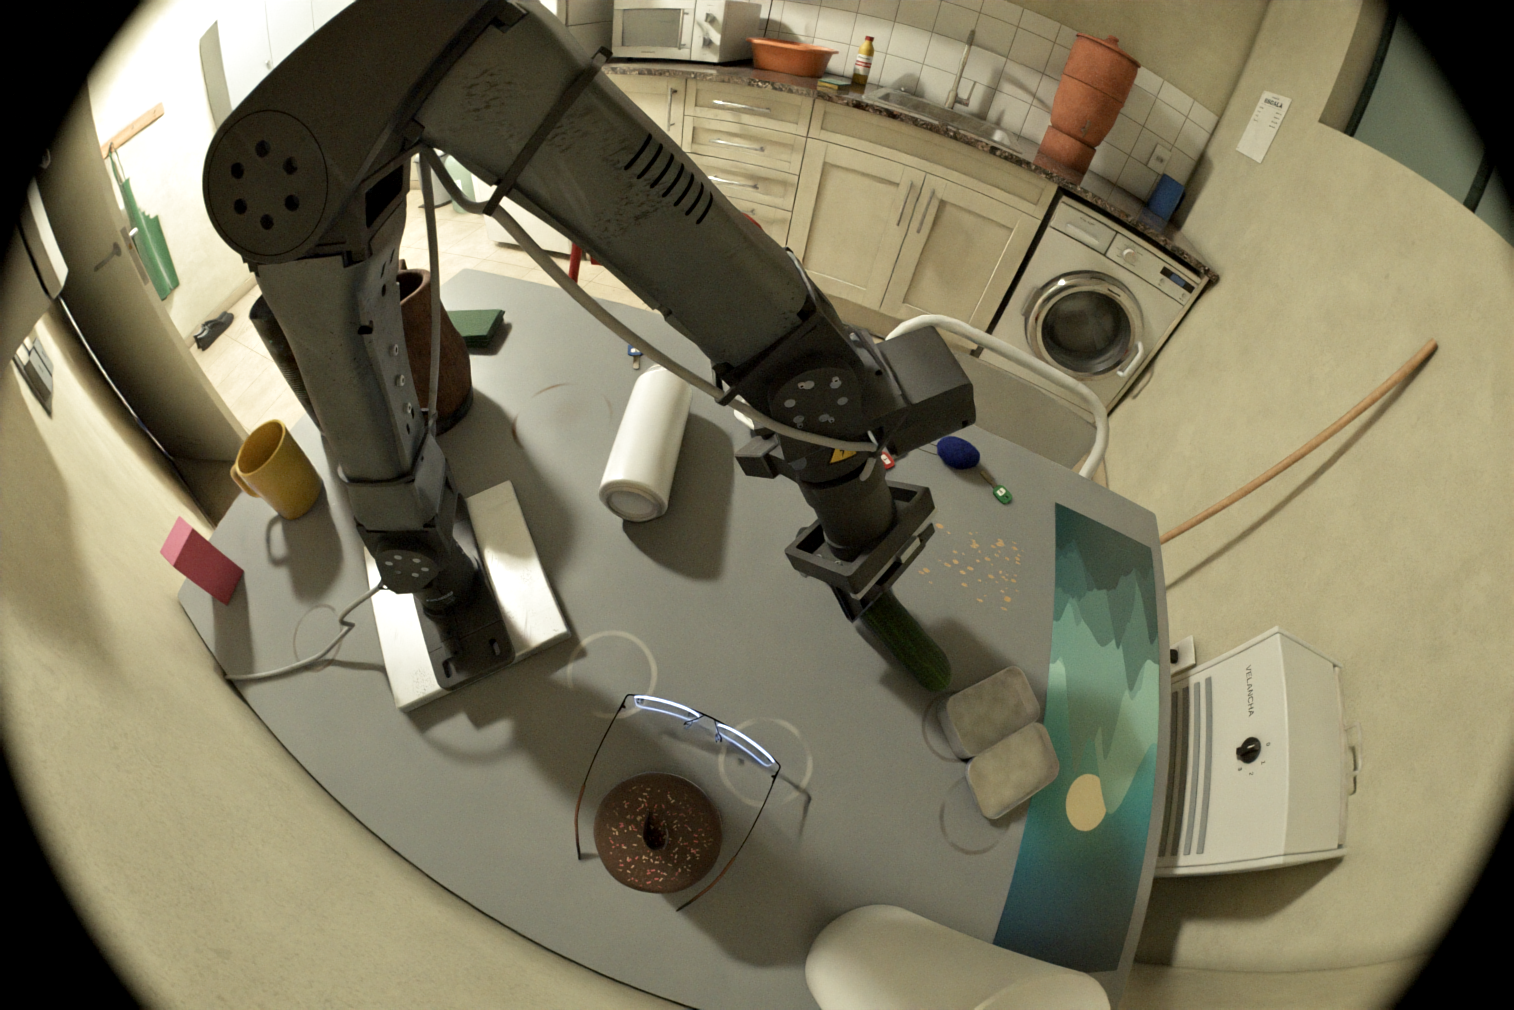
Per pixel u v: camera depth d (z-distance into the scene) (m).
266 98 0.051
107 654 0.103
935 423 0.293
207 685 0.232
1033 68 1.168
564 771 0.335
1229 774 0.407
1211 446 1.011
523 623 0.381
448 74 0.084
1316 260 0.584
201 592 0.315
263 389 1.344
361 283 0.132
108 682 0.089
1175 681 0.609
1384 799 0.209
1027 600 0.482
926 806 0.356
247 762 0.198
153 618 0.209
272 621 0.332
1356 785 0.283
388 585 0.291
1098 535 0.545
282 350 0.342
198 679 0.223
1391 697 0.281
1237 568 0.806
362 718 0.315
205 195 0.060
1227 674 0.496
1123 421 1.551
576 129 0.117
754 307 0.195
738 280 0.184
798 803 0.349
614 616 0.415
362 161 0.086
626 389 0.564
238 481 0.343
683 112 1.328
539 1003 0.171
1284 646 0.409
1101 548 0.534
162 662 0.178
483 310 0.588
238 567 0.338
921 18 1.168
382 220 0.130
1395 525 0.360
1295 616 0.583
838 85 1.173
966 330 0.651
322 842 0.194
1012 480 0.574
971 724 0.399
